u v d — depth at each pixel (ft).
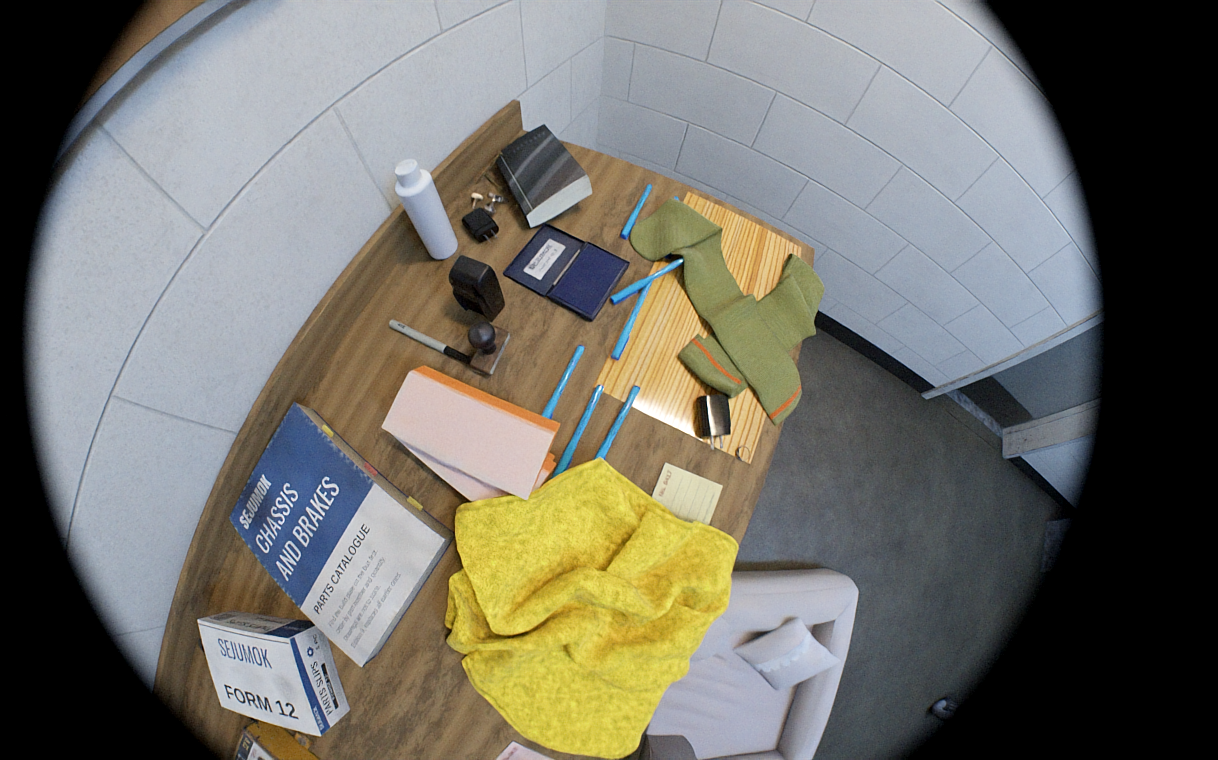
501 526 1.052
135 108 0.353
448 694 0.923
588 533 1.181
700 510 1.214
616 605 0.952
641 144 3.416
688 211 1.678
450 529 1.203
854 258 3.024
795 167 2.658
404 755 0.764
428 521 1.144
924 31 1.008
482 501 1.074
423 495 1.252
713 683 2.398
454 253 1.686
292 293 1.216
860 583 2.869
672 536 1.093
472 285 1.279
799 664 2.080
